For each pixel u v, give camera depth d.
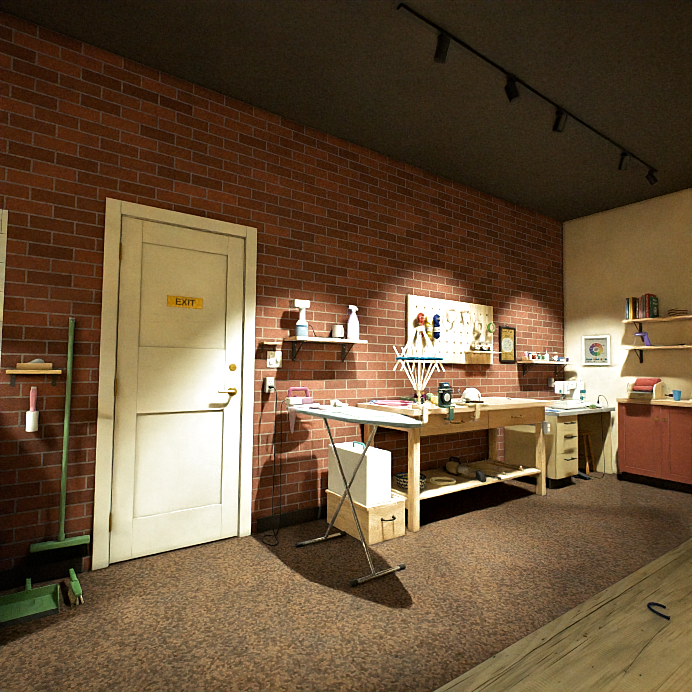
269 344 3.069
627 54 2.553
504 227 4.772
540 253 5.165
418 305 3.928
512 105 3.061
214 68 2.716
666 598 0.795
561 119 3.062
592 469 4.995
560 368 5.336
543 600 2.178
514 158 3.833
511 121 3.259
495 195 4.658
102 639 1.828
